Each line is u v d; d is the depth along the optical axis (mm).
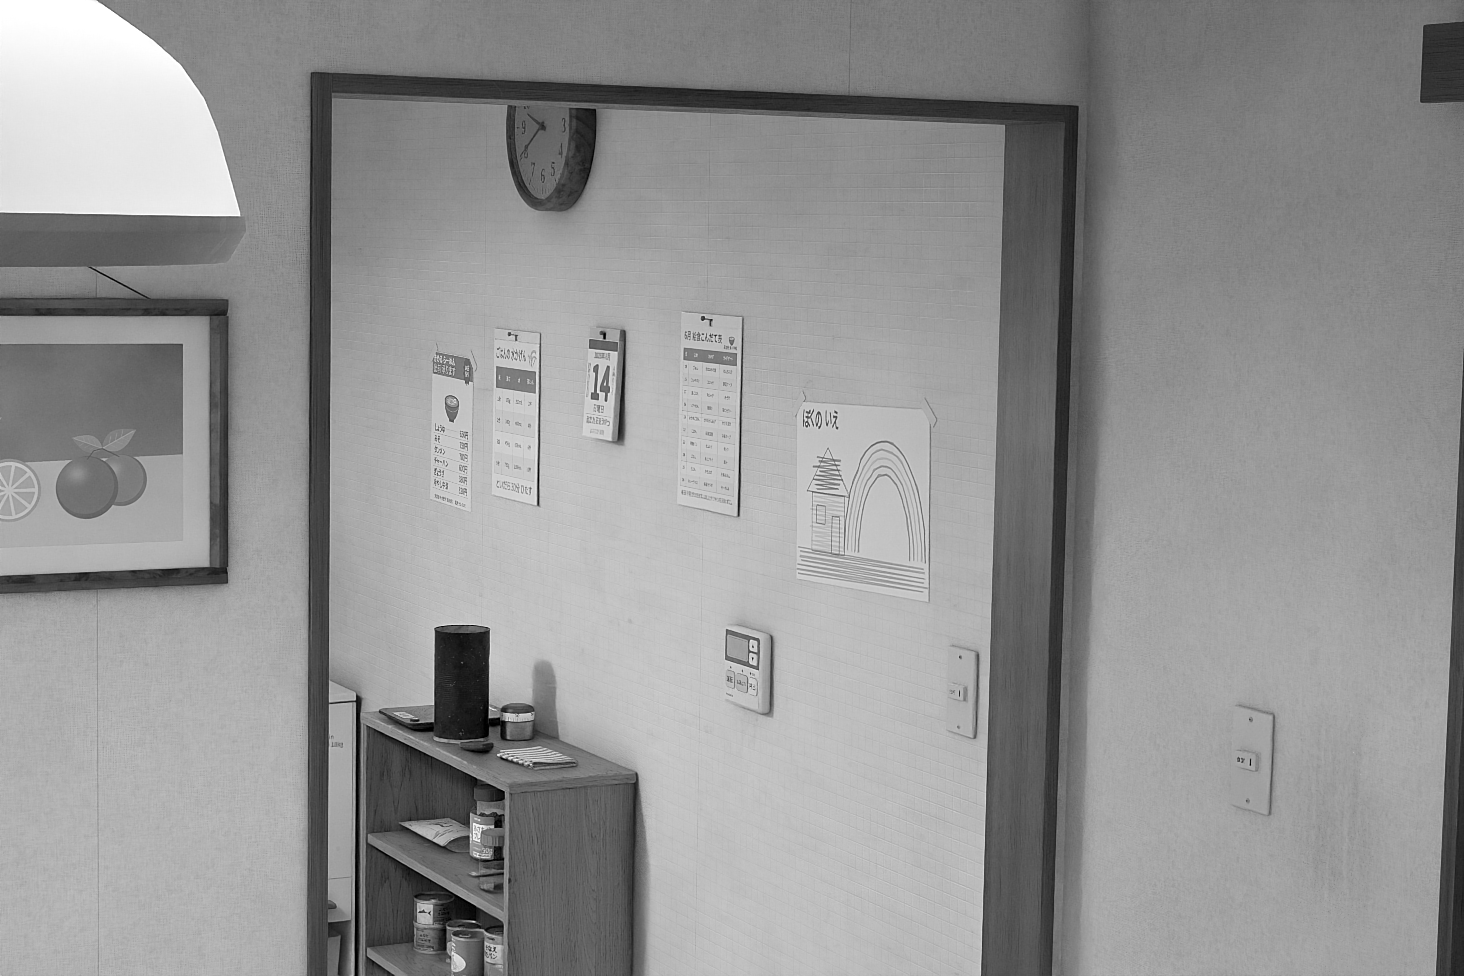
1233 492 3274
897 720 3968
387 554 5768
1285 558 3192
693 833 4553
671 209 4559
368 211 5809
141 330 2964
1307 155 3138
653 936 4697
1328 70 3102
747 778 4380
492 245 5228
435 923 5224
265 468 3051
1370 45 3039
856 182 4027
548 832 4669
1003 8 3441
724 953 4467
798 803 4235
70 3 998
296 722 3096
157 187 976
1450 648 2943
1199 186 3314
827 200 4103
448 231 5420
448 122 5404
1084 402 3537
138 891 3030
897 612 3960
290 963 3120
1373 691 3065
